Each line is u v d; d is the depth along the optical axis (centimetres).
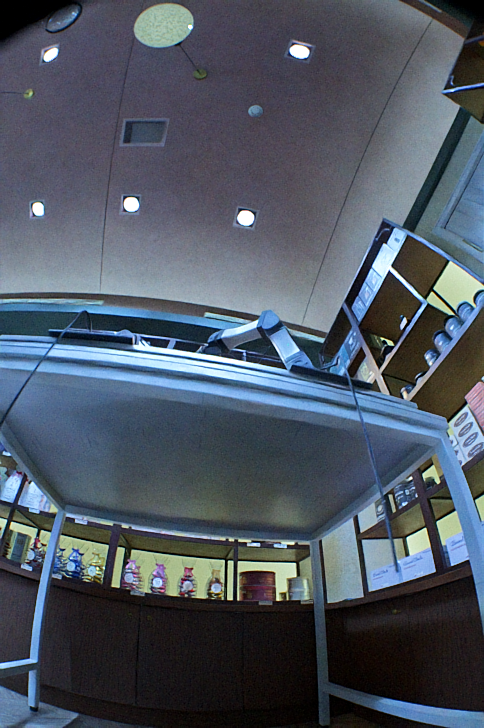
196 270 224.2
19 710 40.2
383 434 55.3
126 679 72.0
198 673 81.5
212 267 223.9
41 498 107.7
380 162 146.7
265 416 55.4
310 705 83.1
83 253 193.4
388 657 72.6
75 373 40.3
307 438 61.6
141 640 83.4
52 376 39.7
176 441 61.7
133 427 57.2
